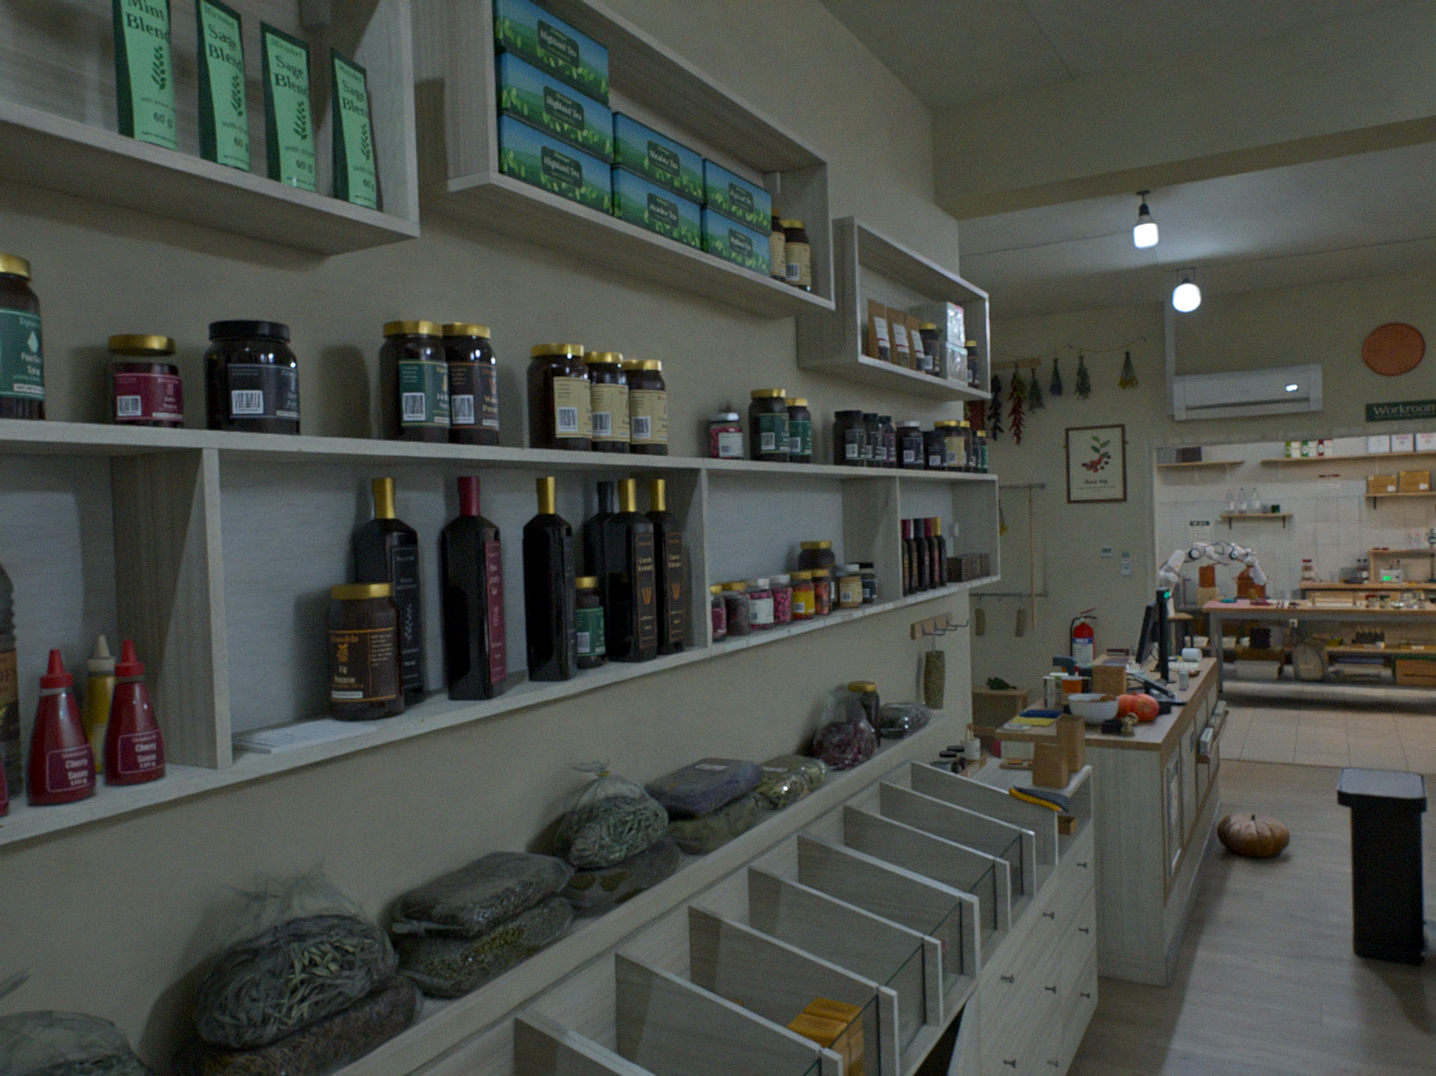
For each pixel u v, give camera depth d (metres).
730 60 2.496
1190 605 12.192
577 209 1.688
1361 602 9.503
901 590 2.939
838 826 2.903
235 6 1.346
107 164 1.076
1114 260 6.245
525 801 1.814
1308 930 4.549
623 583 1.839
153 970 1.238
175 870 1.264
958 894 2.493
